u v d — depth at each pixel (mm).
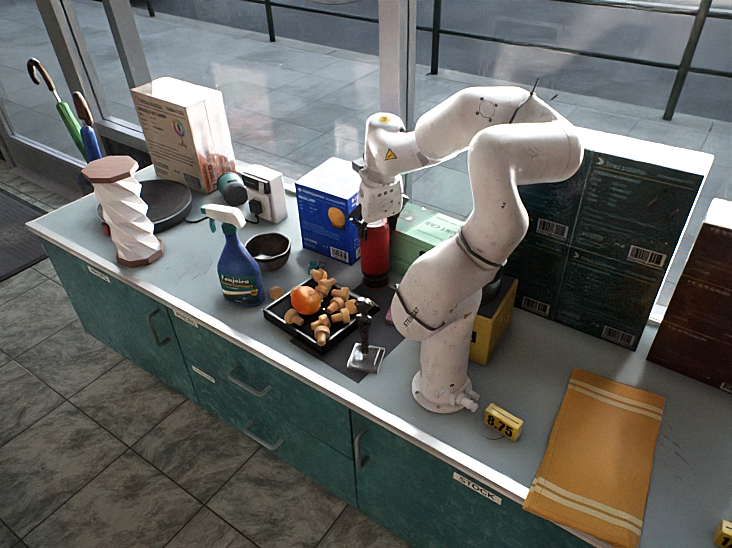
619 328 1216
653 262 1089
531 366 1199
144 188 1754
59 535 1493
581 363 1204
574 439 1048
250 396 1446
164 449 1692
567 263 1200
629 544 886
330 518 1510
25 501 1572
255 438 1481
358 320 1134
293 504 1544
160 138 1782
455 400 1095
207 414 1791
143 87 1749
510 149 722
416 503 1230
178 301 1391
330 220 1438
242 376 1408
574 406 1105
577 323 1272
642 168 1004
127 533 1492
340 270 1479
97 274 1608
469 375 1182
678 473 996
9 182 3043
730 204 1029
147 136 1820
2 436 1744
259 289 1344
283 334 1291
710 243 997
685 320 1104
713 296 1045
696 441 1047
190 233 1632
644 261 1099
